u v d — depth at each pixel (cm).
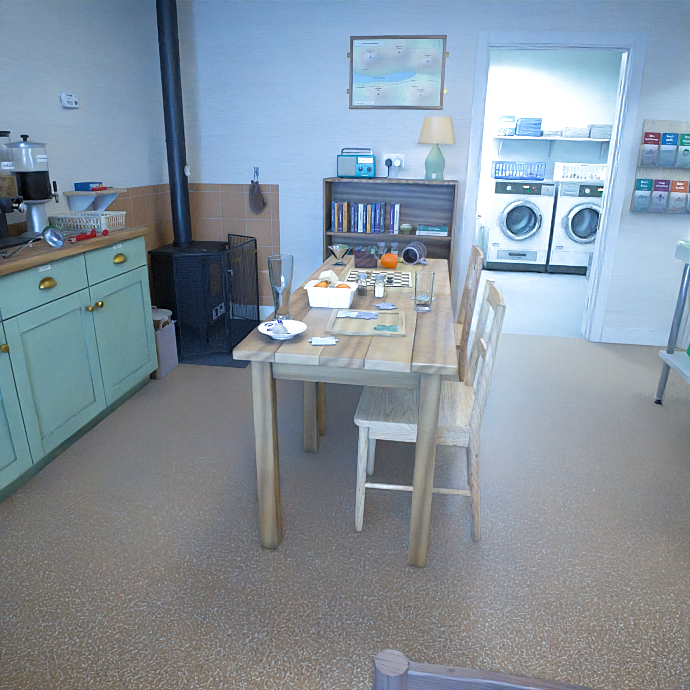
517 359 355.1
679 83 328.8
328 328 169.6
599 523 195.3
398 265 272.7
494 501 208.2
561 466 232.2
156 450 240.5
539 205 595.4
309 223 397.8
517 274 611.8
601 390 309.0
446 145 364.5
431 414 154.3
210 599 159.8
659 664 138.5
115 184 333.3
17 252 210.1
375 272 253.8
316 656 141.7
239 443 247.8
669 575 169.8
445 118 338.2
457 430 172.4
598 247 375.4
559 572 171.8
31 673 133.5
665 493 212.9
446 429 172.8
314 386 228.8
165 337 317.9
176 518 195.7
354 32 349.8
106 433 254.1
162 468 226.8
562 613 155.8
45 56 262.0
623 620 152.9
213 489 213.4
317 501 207.2
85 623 149.6
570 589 164.8
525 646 144.9
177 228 362.8
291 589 164.4
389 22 344.5
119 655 140.1
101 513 197.2
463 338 244.9
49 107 268.7
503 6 330.9
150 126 369.0
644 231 362.0
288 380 317.4
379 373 154.7
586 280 589.0
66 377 228.8
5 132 215.9
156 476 221.1
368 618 154.2
